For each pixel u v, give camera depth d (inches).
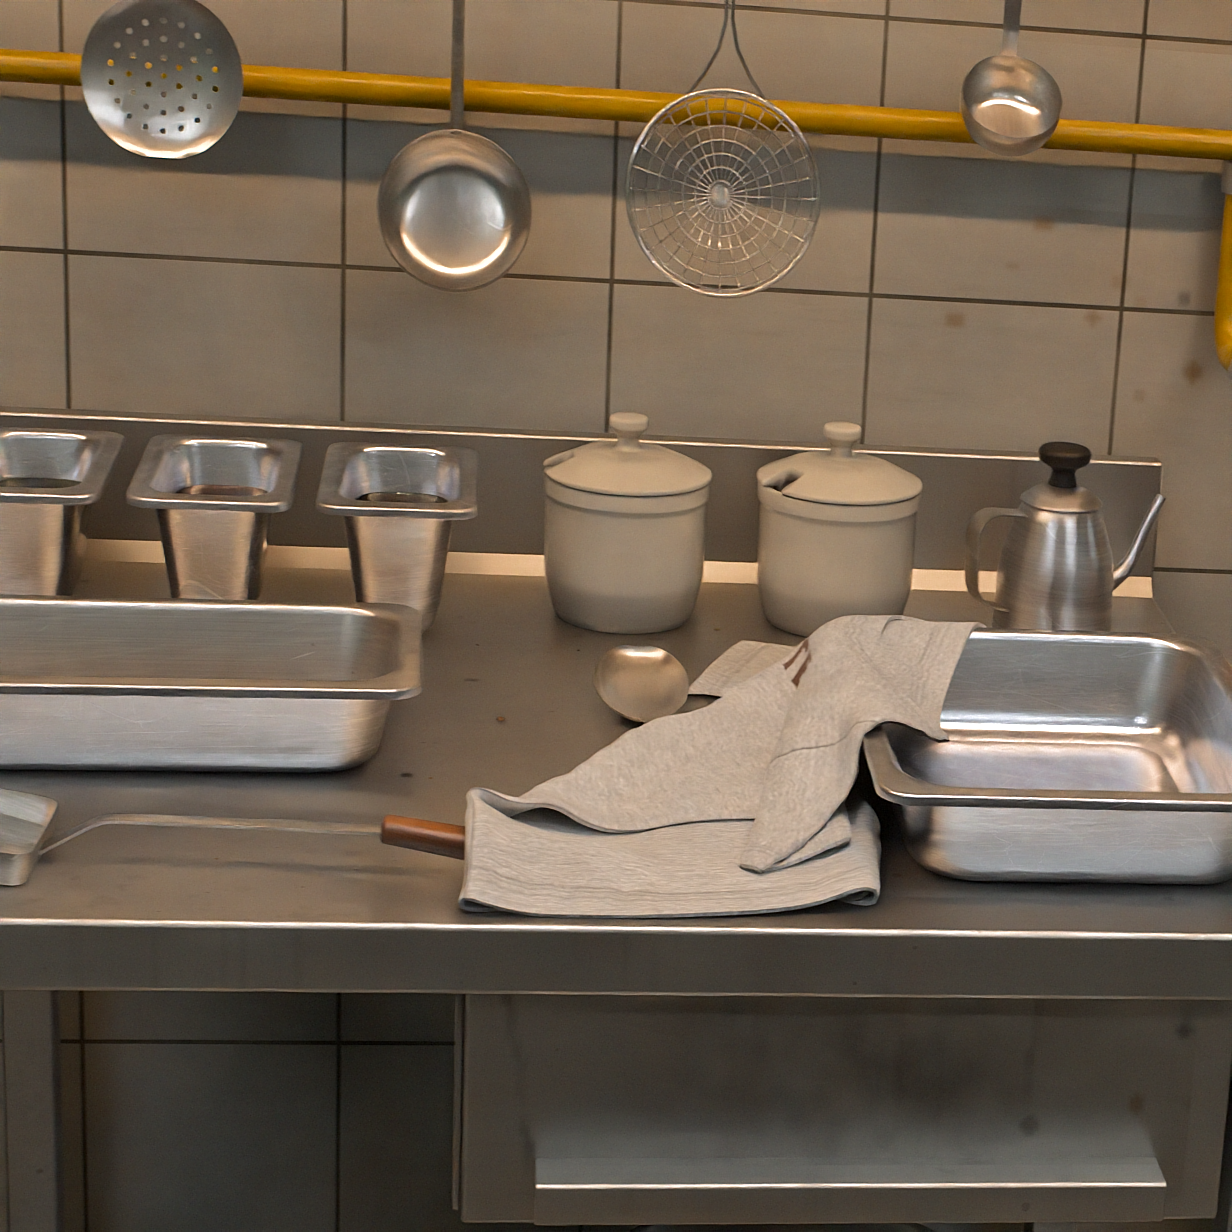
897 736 80.90
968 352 95.27
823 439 95.29
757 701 80.16
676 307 93.20
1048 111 90.15
